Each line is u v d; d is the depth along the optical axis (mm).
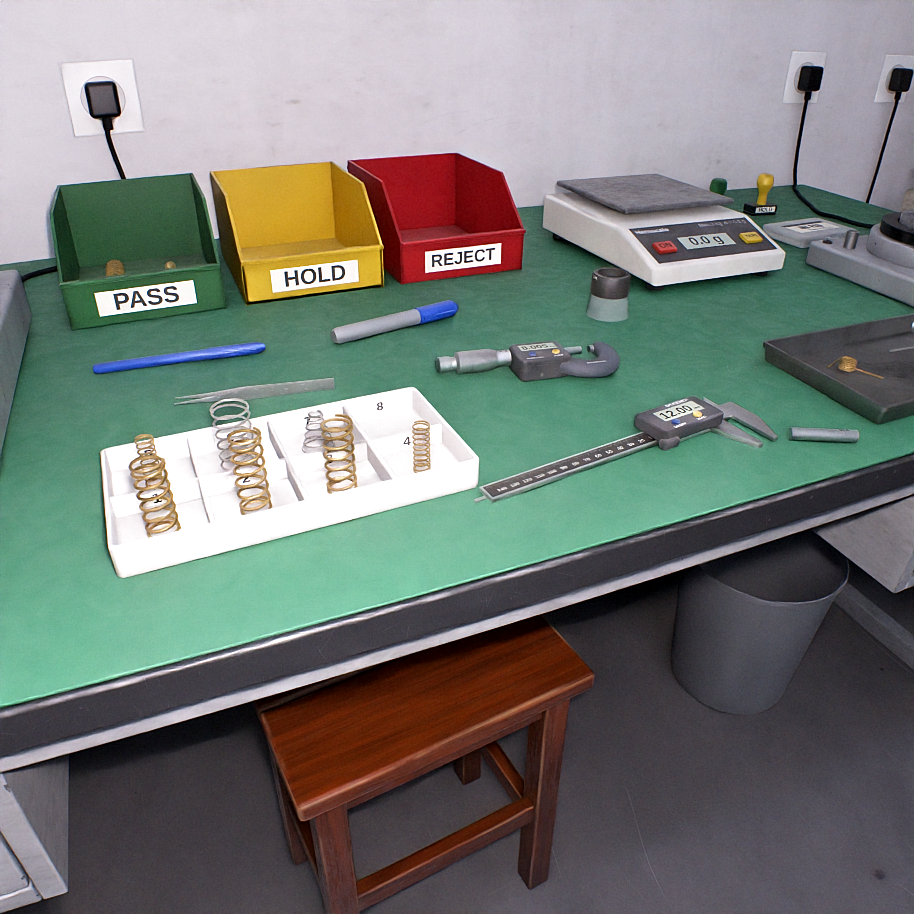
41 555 416
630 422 554
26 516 447
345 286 789
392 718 741
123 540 423
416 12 939
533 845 958
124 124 873
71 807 1115
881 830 1090
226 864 1047
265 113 930
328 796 668
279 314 736
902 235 802
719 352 666
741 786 1161
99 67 833
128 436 531
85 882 1016
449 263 823
